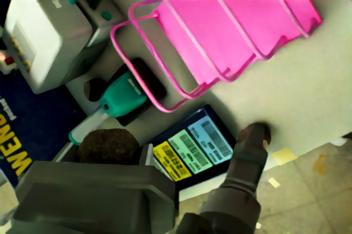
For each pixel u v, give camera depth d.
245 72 0.483
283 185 1.502
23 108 0.673
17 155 0.612
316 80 0.418
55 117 0.725
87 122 0.592
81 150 0.243
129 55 0.607
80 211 0.153
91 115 0.590
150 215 0.185
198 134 0.594
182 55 0.516
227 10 0.296
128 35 0.584
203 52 0.335
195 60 0.506
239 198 0.377
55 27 0.448
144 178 0.182
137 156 0.251
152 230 0.191
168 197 0.181
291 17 0.263
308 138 0.468
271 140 0.513
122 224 0.146
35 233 0.110
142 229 0.150
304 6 0.362
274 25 0.402
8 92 0.660
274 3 0.385
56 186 0.173
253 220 0.369
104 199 0.165
